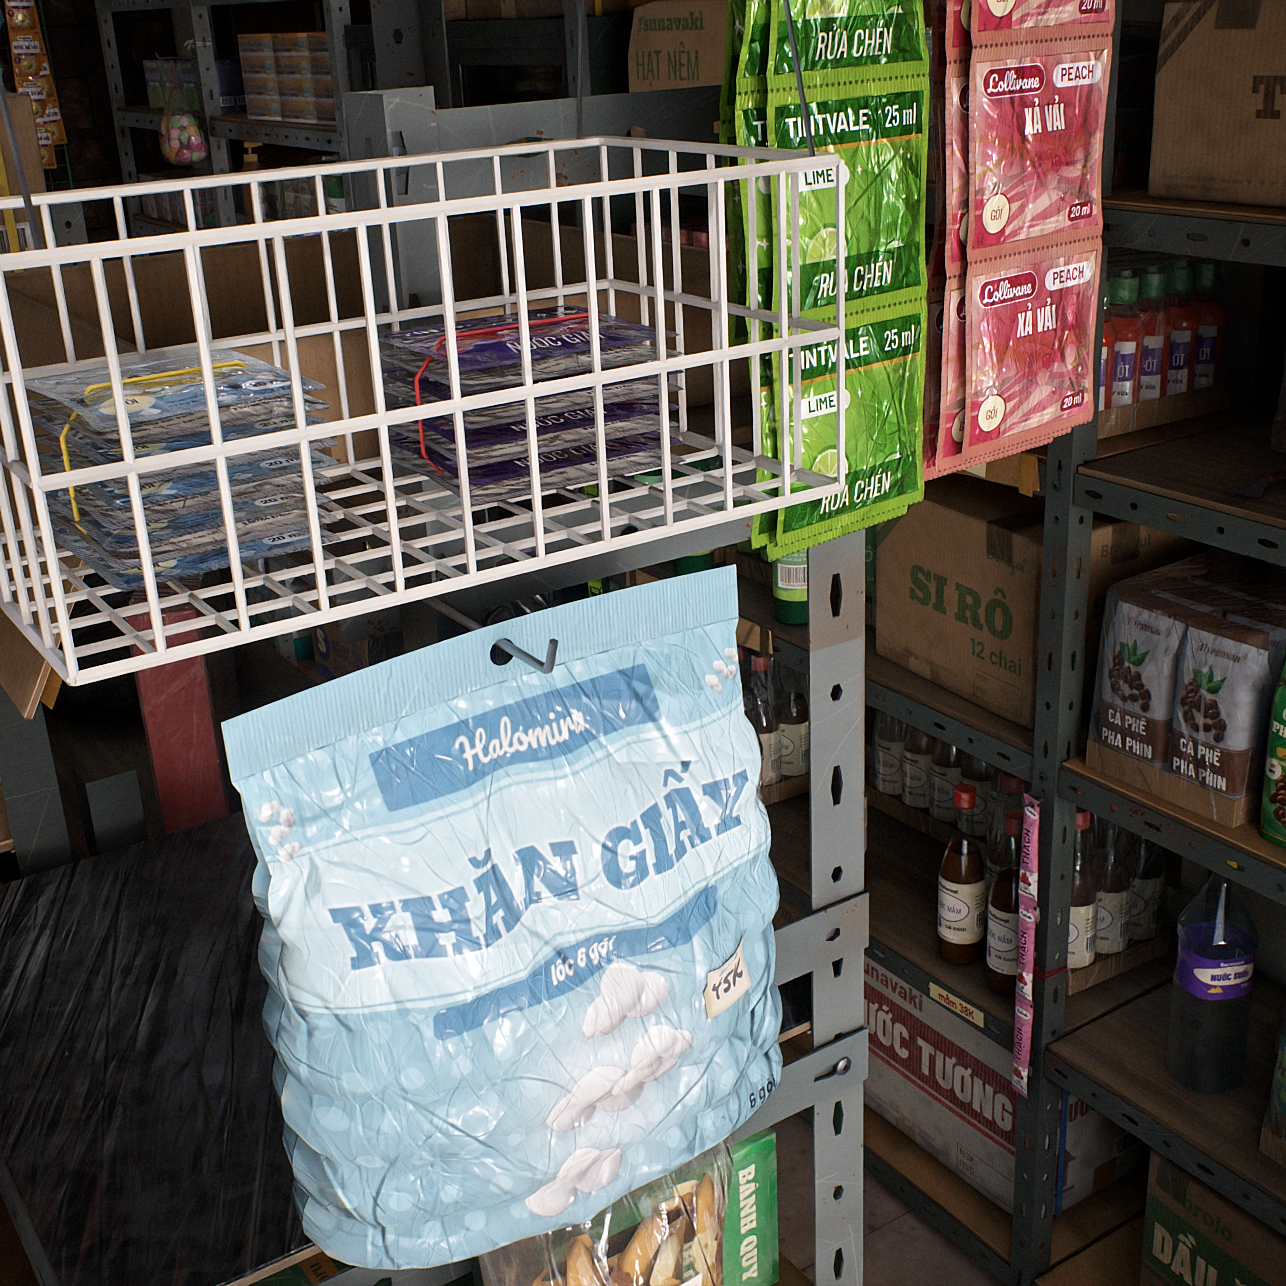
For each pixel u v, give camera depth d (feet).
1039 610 6.682
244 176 1.994
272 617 14.832
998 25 2.266
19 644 2.527
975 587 6.969
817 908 3.191
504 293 2.237
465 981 2.062
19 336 2.933
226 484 1.558
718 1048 2.316
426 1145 2.107
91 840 4.277
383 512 2.449
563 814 2.158
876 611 7.682
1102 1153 8.030
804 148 2.143
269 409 1.797
